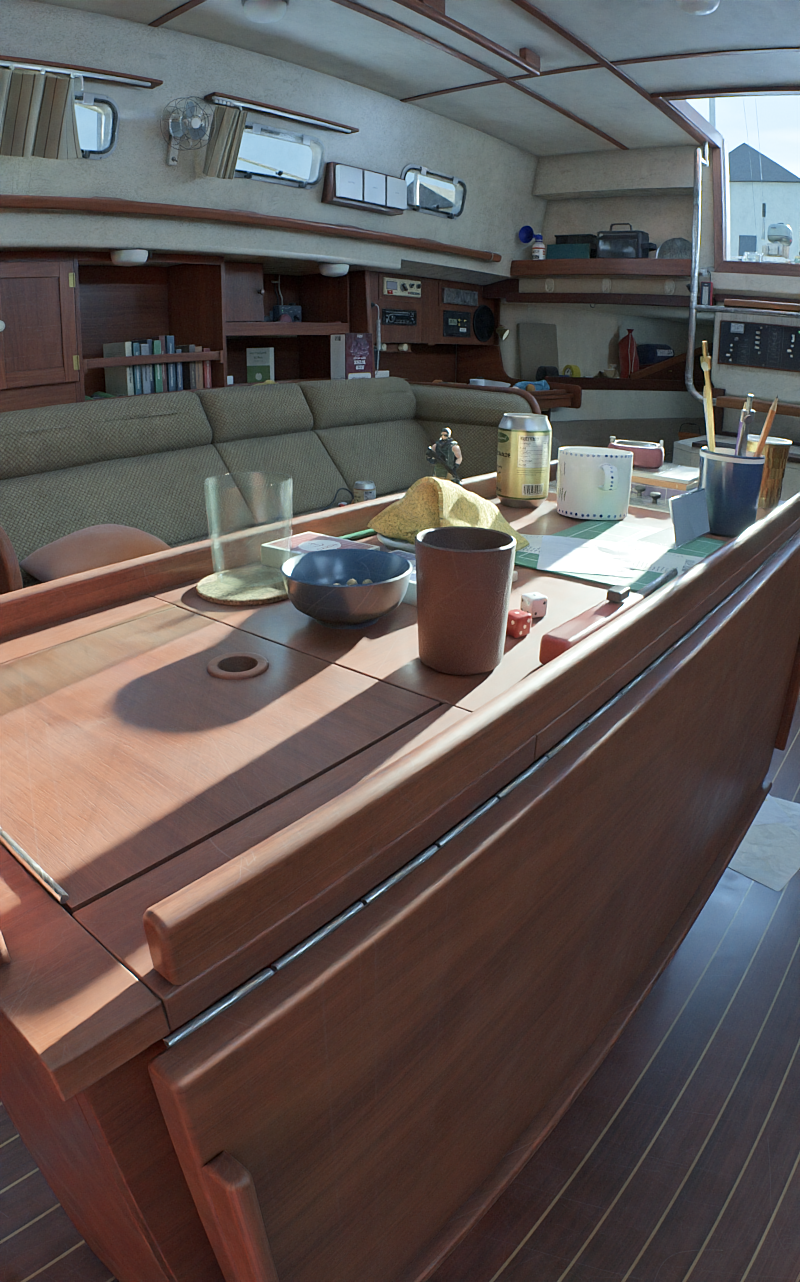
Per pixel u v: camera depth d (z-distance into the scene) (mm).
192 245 2216
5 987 225
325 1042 272
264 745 387
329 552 590
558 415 3828
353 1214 345
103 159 1852
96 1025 214
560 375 3903
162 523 1998
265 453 2365
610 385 4082
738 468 780
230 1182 223
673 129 2647
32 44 1522
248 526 2284
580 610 580
